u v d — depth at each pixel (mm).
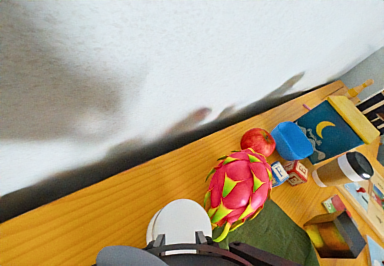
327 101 428
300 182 374
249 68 273
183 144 439
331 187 466
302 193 400
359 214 456
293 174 373
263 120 487
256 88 384
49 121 141
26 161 166
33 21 84
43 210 192
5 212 225
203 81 226
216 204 246
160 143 336
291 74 453
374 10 387
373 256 386
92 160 239
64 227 192
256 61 266
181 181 282
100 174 298
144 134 262
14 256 166
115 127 202
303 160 473
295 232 330
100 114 168
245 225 291
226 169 251
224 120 467
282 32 234
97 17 98
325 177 417
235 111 452
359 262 367
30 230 180
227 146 371
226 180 239
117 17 104
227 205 234
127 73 144
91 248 193
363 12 355
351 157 377
